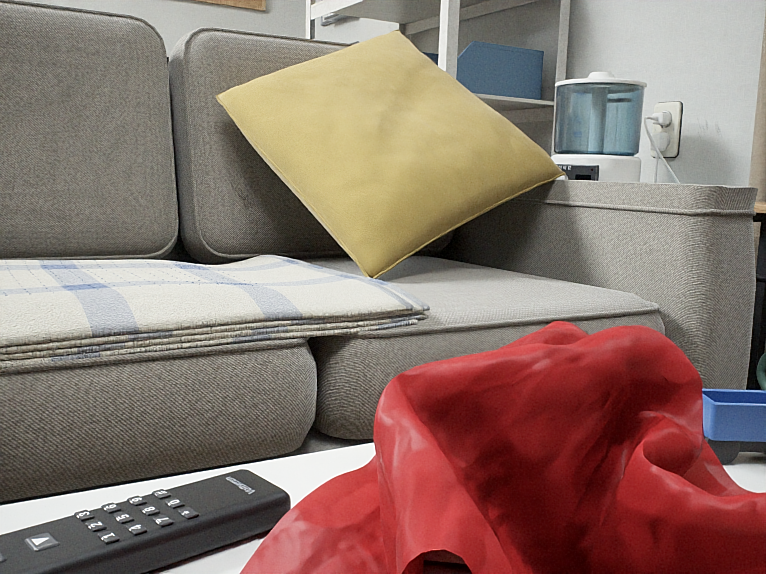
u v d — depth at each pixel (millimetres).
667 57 1743
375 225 1038
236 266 1059
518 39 2177
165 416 681
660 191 1058
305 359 759
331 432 814
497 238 1359
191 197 1201
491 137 1179
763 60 1448
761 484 445
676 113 1716
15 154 1047
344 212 1046
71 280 807
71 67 1093
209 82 1206
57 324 653
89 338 653
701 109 1672
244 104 1139
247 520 351
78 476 657
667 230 1044
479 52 1894
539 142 2120
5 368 617
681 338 1033
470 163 1128
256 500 357
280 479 429
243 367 717
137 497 352
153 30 1183
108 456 662
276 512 361
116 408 659
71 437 643
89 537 315
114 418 659
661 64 1758
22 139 1054
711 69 1646
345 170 1065
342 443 822
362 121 1115
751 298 1053
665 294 1050
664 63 1750
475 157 1140
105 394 653
